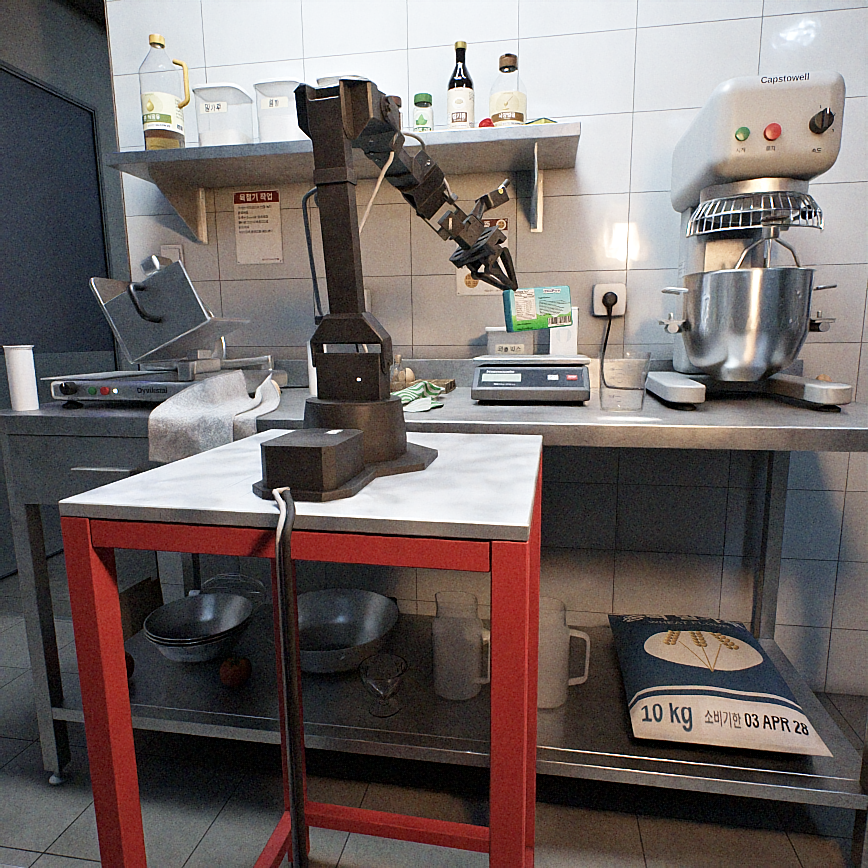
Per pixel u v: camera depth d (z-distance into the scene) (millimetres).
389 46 1663
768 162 1107
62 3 2877
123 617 1822
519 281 1708
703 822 1295
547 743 1249
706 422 1034
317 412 738
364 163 1573
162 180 1640
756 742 1184
